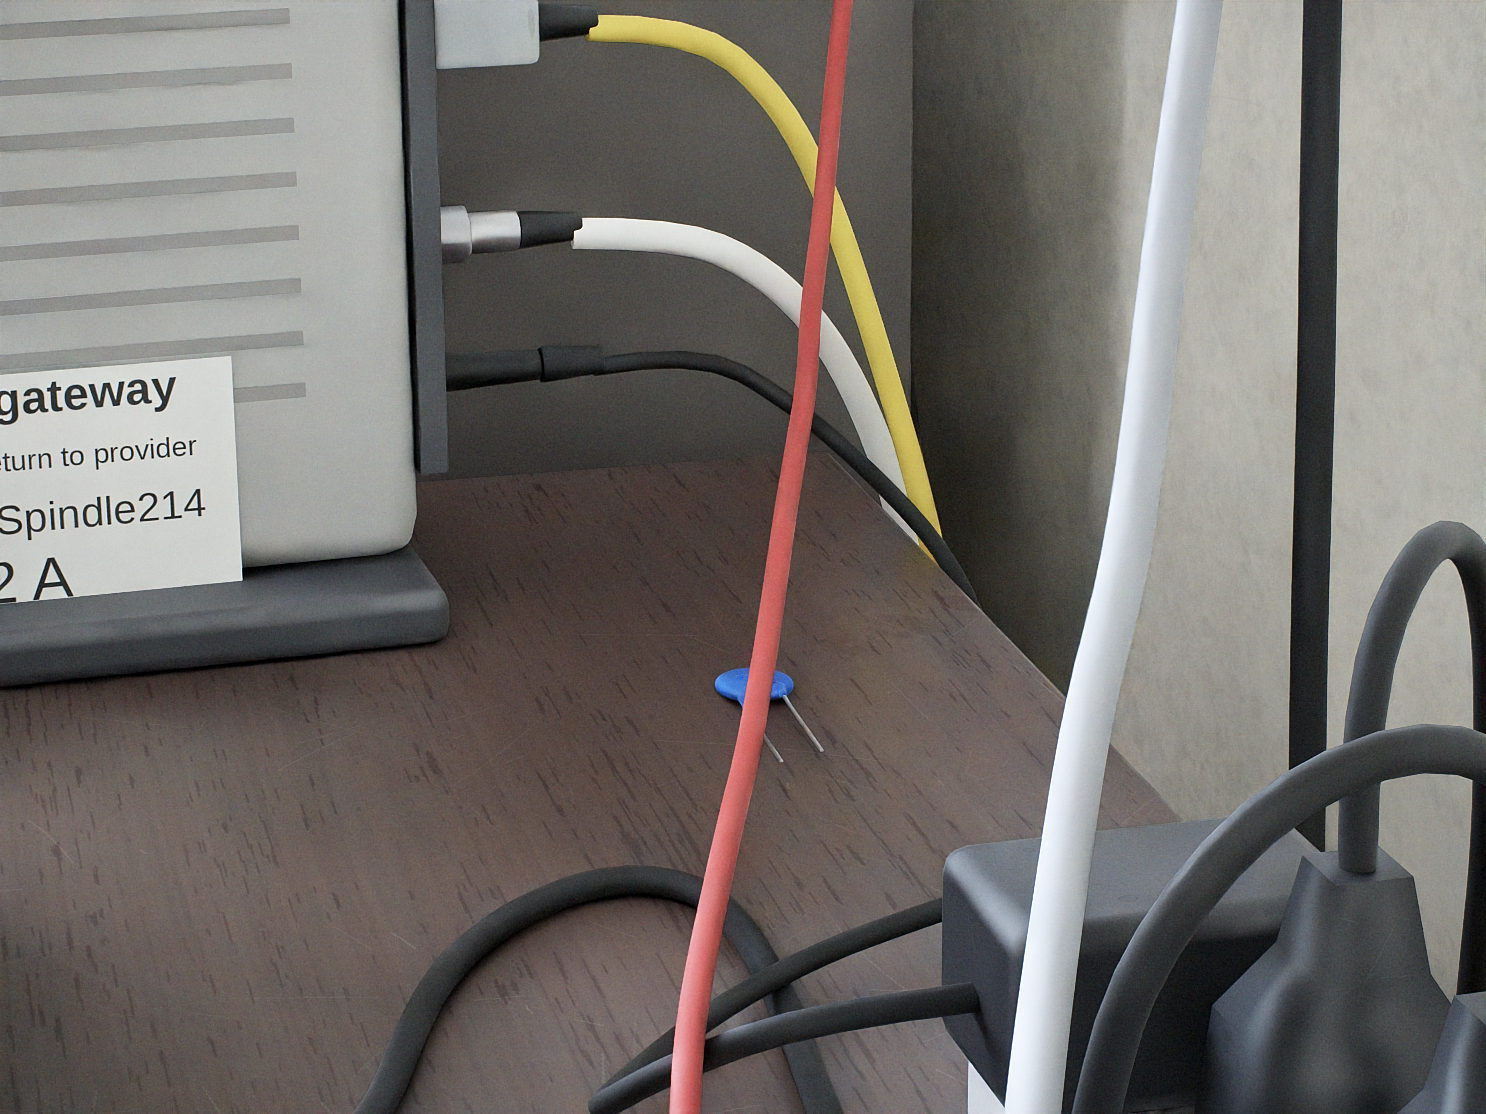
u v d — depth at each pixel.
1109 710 0.460
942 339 1.136
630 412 0.940
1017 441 1.070
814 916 0.616
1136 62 0.944
